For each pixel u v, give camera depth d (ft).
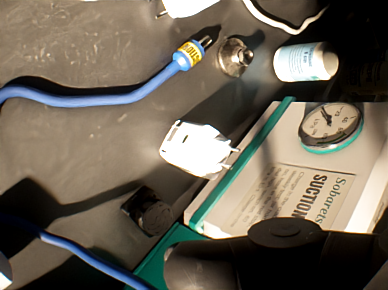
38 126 0.708
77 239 0.717
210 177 0.962
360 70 1.857
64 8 0.809
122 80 0.938
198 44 1.100
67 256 0.675
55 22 0.785
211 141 0.983
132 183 0.906
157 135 1.008
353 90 1.886
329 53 1.395
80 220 0.743
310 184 0.890
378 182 0.815
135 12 0.999
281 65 1.459
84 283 0.685
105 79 0.893
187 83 1.132
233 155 1.168
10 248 0.547
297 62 1.402
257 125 1.284
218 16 1.281
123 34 0.958
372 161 0.867
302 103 1.291
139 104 0.974
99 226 0.784
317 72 1.352
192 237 0.892
